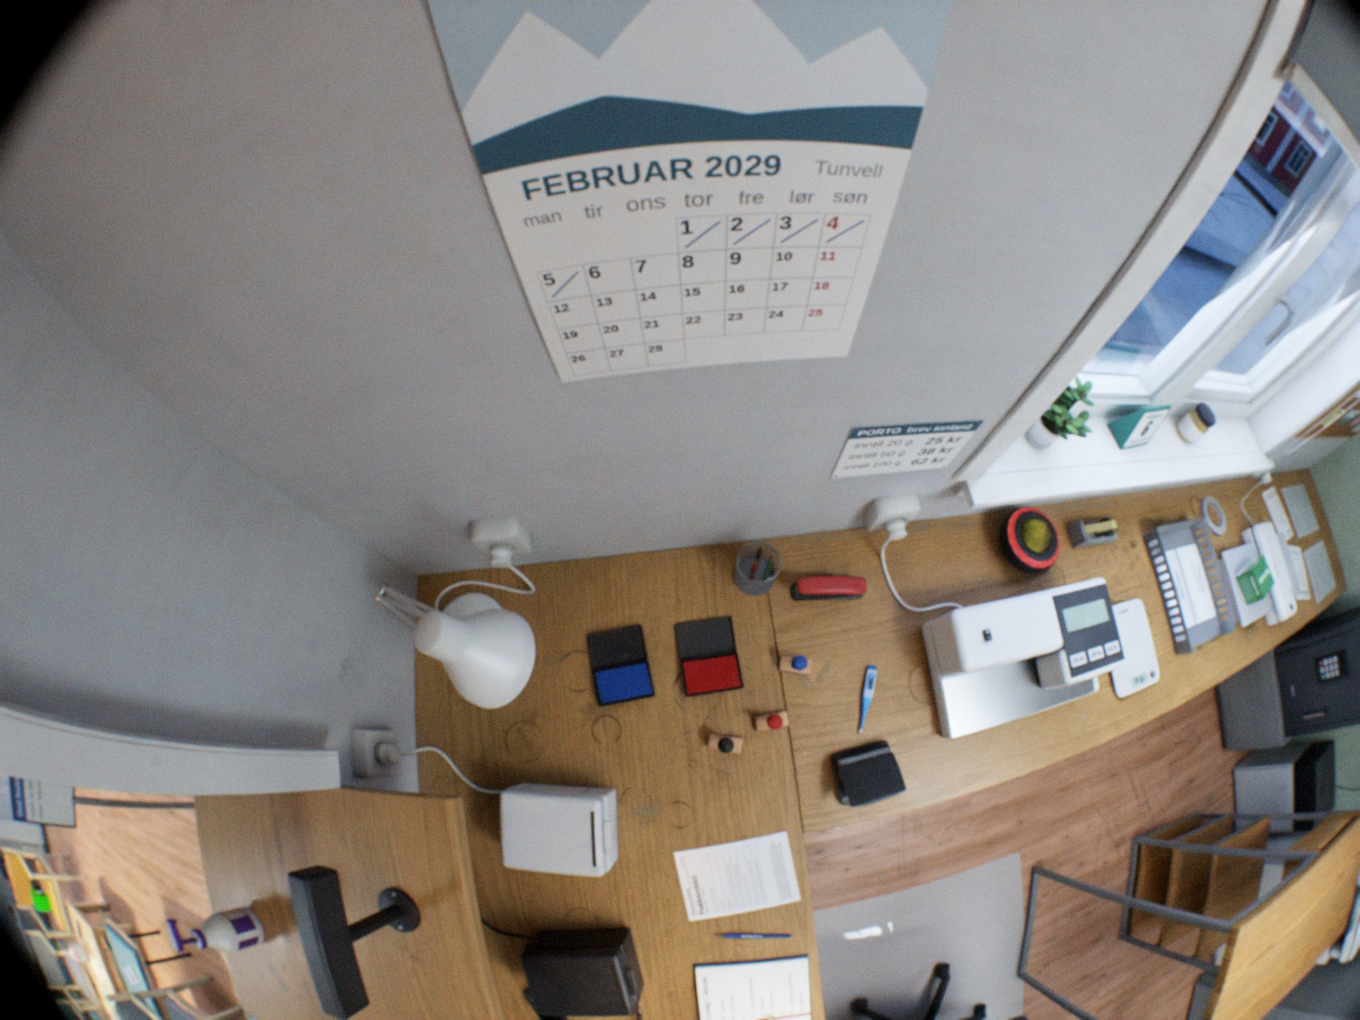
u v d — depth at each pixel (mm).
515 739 852
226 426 407
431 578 973
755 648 929
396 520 720
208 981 756
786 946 701
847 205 320
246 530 488
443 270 326
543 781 823
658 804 814
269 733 462
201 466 404
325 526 676
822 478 783
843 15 178
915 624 946
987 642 782
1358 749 699
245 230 219
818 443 675
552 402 515
